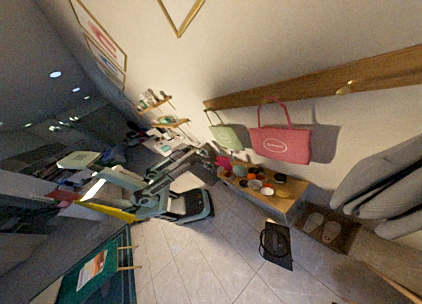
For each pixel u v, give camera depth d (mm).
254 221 1199
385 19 207
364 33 230
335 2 221
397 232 422
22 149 3095
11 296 1771
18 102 2338
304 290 767
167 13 415
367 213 443
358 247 810
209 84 595
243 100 529
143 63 809
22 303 1593
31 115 3184
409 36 206
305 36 277
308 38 277
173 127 1107
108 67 1293
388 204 357
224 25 355
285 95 401
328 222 956
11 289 1886
